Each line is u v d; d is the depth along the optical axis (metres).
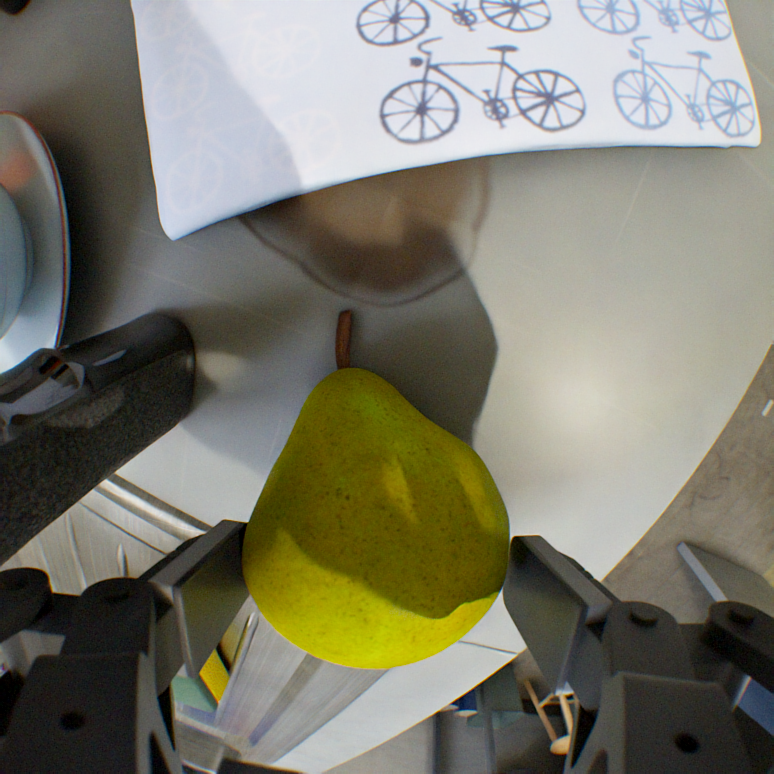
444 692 0.180
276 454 0.127
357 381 0.090
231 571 0.073
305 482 0.068
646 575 1.191
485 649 0.159
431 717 1.411
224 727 0.274
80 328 0.119
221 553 0.068
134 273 0.109
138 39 0.065
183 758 0.417
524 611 0.071
